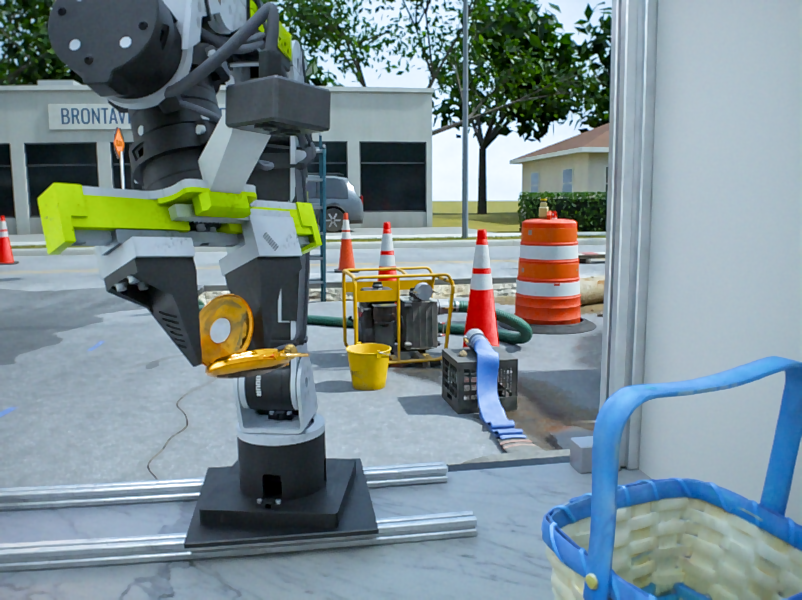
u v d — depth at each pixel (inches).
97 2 13.47
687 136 28.37
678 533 21.27
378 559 25.30
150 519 28.49
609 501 15.06
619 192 31.43
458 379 135.65
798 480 22.35
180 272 14.60
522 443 117.03
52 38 13.44
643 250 31.80
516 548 26.01
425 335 180.89
